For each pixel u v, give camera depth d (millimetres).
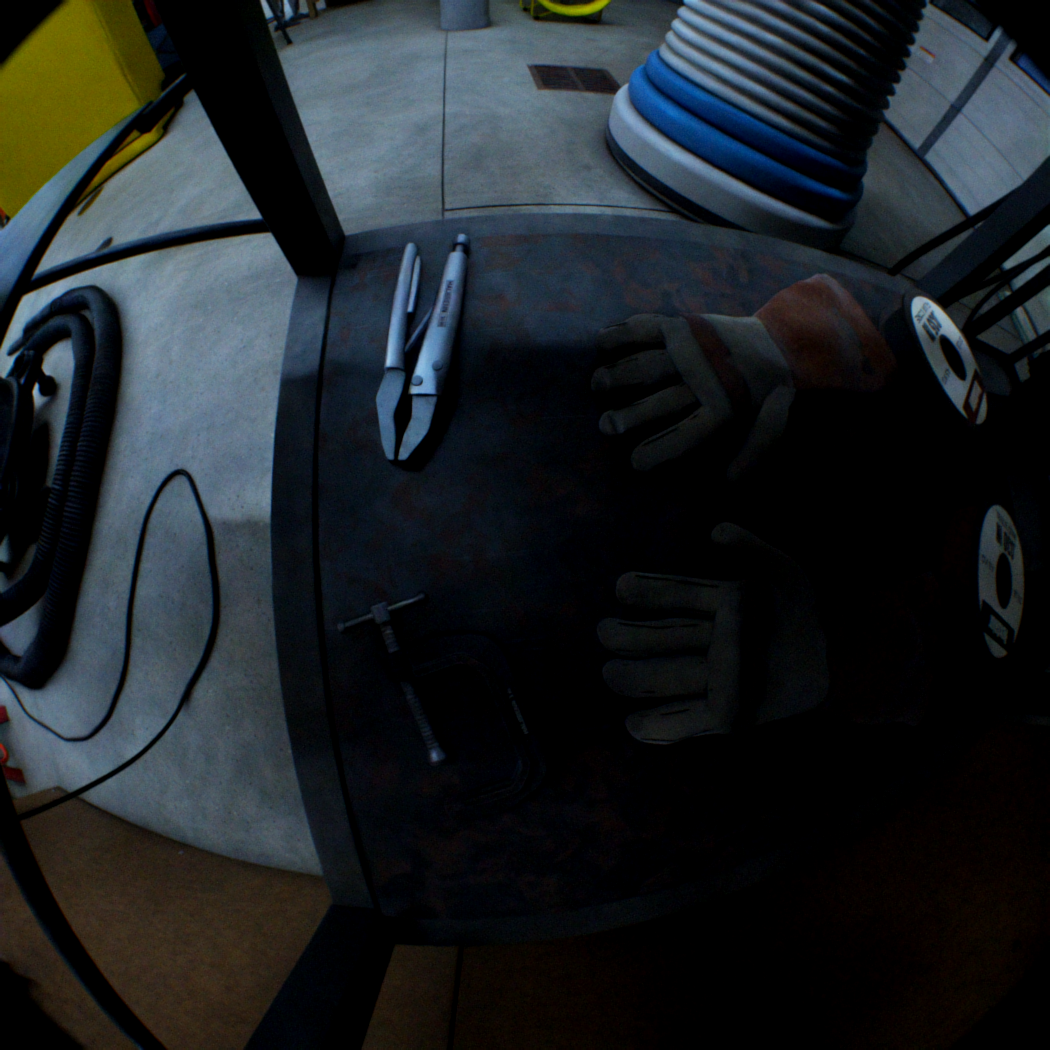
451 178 605
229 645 444
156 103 82
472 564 276
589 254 330
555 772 251
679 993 172
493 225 339
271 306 540
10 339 541
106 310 493
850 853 269
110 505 469
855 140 332
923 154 941
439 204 588
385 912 219
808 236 523
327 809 240
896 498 300
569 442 294
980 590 230
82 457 429
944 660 270
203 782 401
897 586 270
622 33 897
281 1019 84
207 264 561
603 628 255
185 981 117
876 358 299
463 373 302
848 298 314
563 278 323
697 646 252
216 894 281
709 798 248
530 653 266
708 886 234
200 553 464
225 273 555
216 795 399
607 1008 173
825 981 116
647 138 513
